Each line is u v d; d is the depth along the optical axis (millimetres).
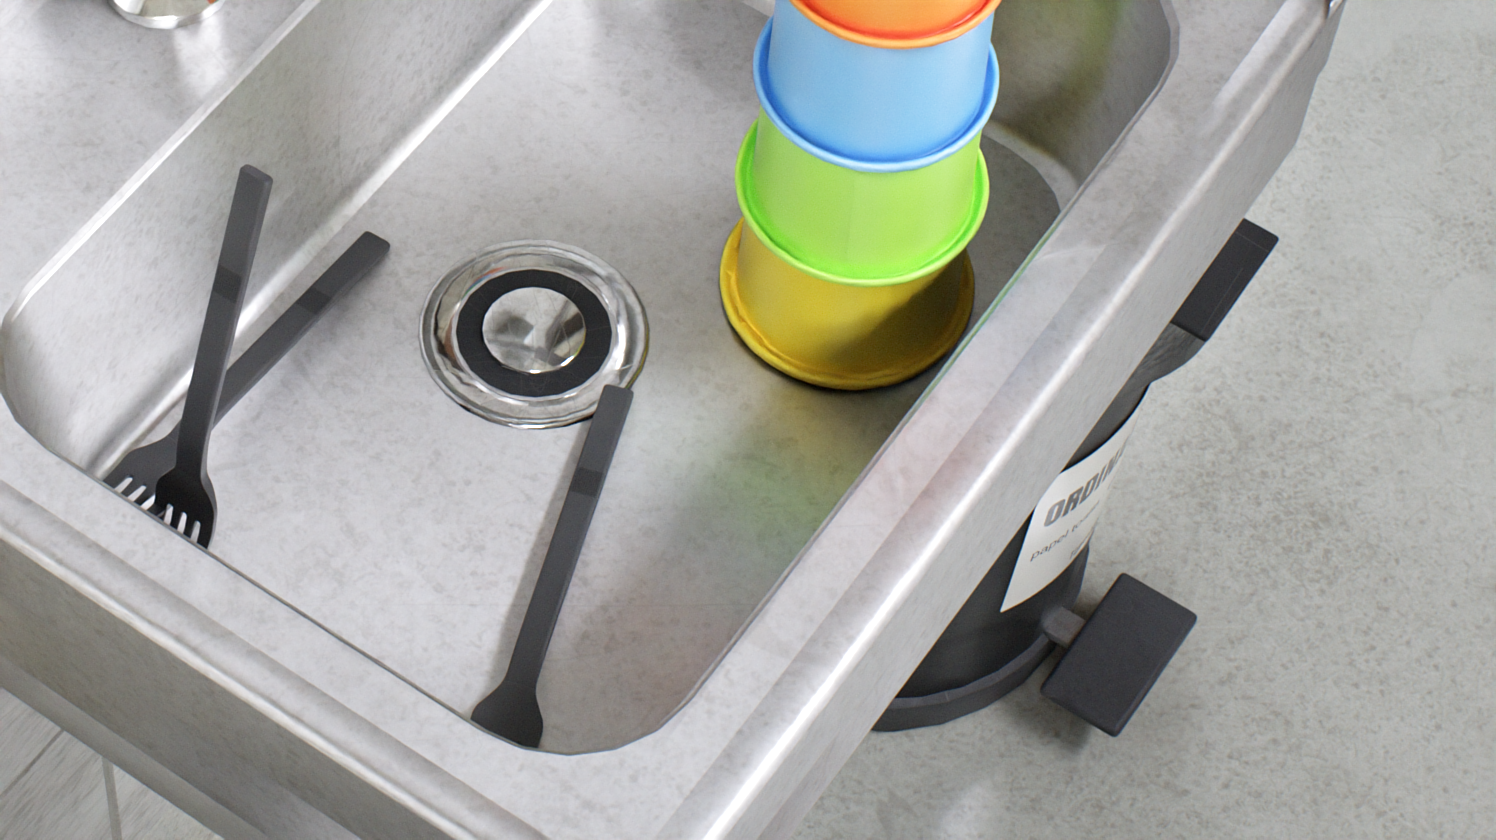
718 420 1421
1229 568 2209
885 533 1245
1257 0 1394
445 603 1370
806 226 1370
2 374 1295
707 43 1542
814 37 1294
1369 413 2279
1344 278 2347
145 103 1369
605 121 1516
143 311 1390
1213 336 2320
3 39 1390
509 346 1441
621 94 1525
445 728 1199
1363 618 2183
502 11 1538
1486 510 2230
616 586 1374
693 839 1170
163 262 1388
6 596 1283
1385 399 2286
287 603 1234
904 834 2098
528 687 1339
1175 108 1361
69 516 1254
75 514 1255
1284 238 2369
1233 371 2302
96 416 1394
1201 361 2308
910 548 1239
